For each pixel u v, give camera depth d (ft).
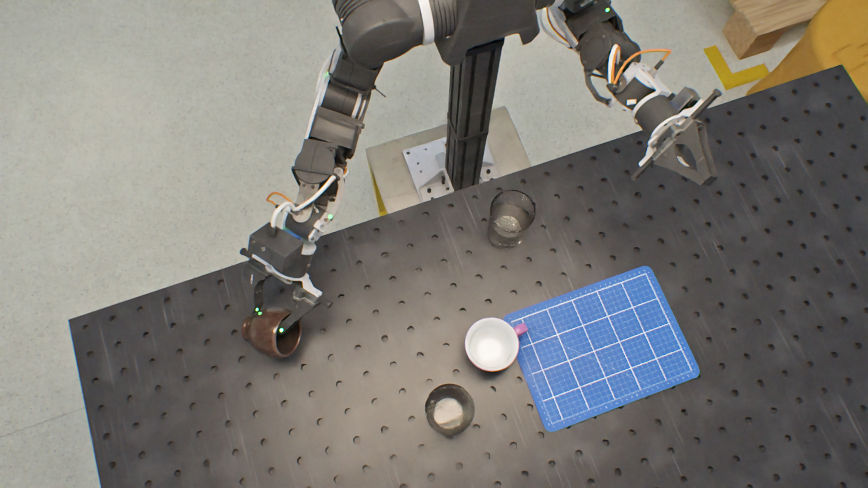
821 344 4.009
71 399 6.212
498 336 3.969
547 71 7.357
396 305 4.055
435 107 7.203
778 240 4.212
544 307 4.052
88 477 6.002
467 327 4.018
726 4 7.657
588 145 7.082
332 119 3.496
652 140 3.291
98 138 7.045
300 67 7.338
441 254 4.159
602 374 3.930
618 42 3.396
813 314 4.066
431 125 7.135
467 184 4.929
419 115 7.171
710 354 3.983
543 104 7.229
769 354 3.987
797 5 7.071
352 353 3.962
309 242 3.567
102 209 6.798
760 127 4.503
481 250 4.170
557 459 3.789
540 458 3.789
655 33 7.525
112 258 6.639
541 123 7.157
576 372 3.932
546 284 4.106
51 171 6.922
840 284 4.127
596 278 4.122
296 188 6.893
